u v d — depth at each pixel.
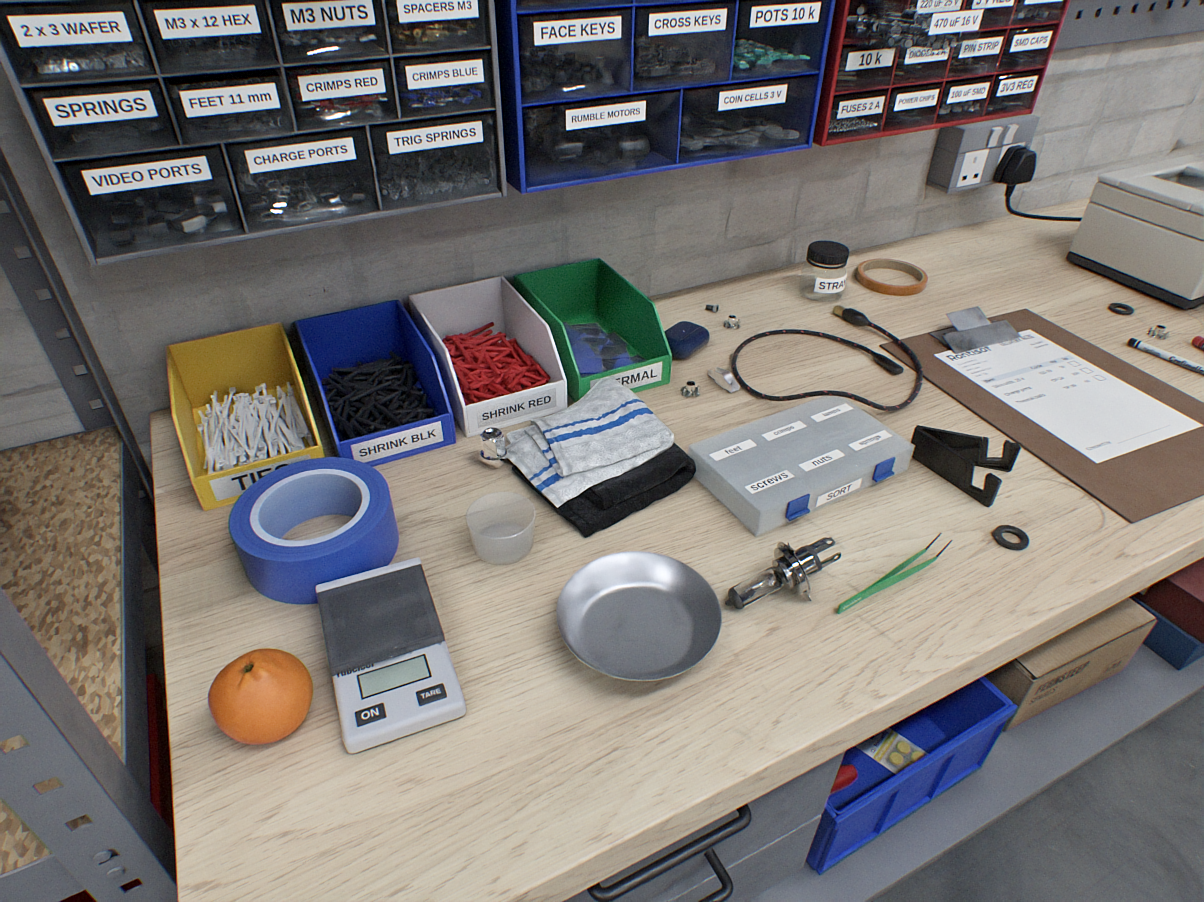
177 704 0.493
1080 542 0.618
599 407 0.711
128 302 0.693
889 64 0.747
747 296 0.964
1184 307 0.937
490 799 0.445
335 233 0.743
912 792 1.130
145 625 0.888
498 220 0.814
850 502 0.656
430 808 0.441
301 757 0.465
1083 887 1.255
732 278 1.005
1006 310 0.941
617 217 0.879
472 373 0.764
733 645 0.535
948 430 0.740
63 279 0.659
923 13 0.776
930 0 0.728
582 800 0.445
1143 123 1.232
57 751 0.376
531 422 0.742
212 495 0.635
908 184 1.063
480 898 0.402
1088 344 0.870
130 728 0.488
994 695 1.156
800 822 0.755
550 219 0.843
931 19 0.664
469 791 0.449
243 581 0.578
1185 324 0.917
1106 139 1.210
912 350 0.855
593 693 0.503
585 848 0.424
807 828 0.776
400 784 0.452
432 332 0.734
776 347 0.863
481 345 0.811
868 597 0.571
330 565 0.545
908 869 1.112
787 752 0.471
